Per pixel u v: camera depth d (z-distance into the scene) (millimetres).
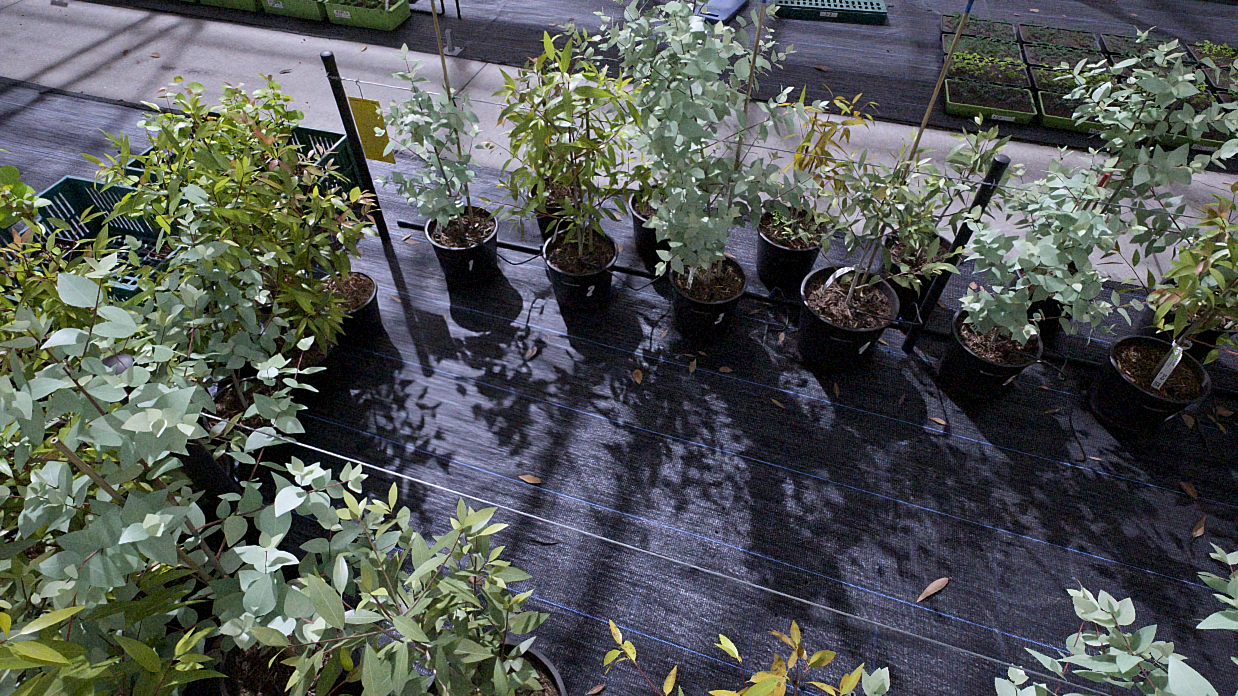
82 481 843
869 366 1878
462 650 757
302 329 1537
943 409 1777
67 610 584
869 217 1518
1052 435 1723
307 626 729
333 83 1823
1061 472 1647
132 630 899
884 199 1529
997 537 1528
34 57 3144
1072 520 1559
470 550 822
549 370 1856
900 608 1415
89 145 2624
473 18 3500
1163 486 1623
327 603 649
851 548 1506
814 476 1633
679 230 1437
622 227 2300
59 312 1246
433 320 1984
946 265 1582
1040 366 1884
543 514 1556
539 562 1477
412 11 3547
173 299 1272
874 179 1451
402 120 1645
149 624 888
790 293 2080
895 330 1975
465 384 1819
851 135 2732
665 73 1382
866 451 1684
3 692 791
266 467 1635
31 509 798
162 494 824
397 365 1863
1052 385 1837
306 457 1656
